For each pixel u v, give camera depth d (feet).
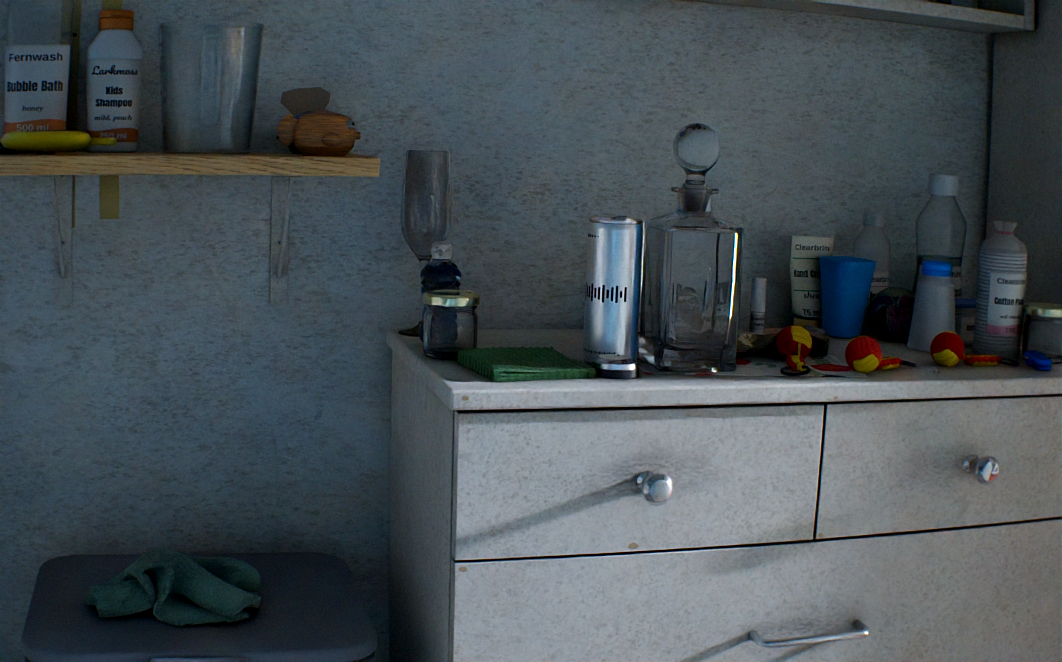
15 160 4.234
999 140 5.846
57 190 4.934
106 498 5.179
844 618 4.654
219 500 5.304
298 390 5.322
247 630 4.428
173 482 5.243
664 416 4.343
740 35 5.579
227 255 5.166
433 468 4.524
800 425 4.481
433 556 4.543
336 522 5.446
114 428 5.148
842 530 4.591
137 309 5.103
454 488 4.227
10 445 5.043
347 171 4.542
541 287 5.521
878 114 5.806
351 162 4.541
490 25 5.297
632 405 4.282
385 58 5.209
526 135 5.406
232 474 5.302
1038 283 5.580
